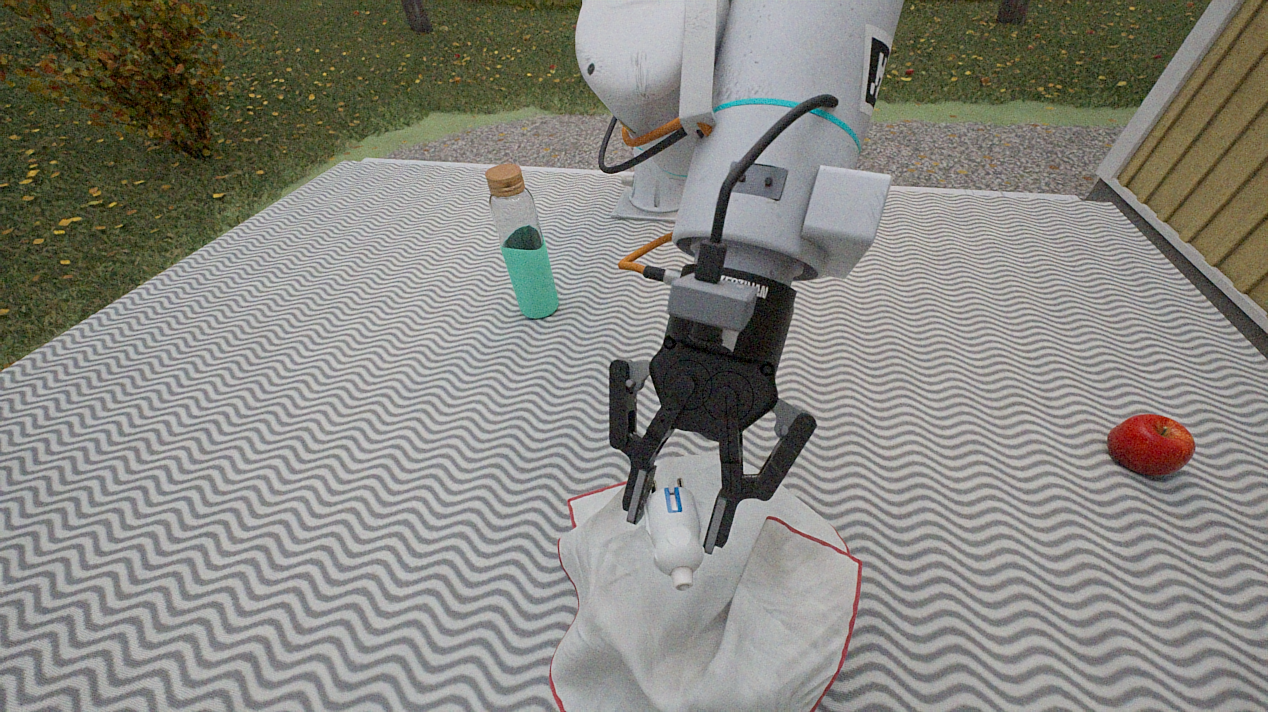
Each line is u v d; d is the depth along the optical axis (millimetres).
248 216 2757
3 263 2357
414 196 1101
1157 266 775
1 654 442
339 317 785
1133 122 1958
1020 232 867
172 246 2530
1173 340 655
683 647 354
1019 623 419
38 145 3224
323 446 596
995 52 4333
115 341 769
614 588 366
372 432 608
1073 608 425
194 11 2952
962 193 989
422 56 5200
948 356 654
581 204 1031
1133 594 431
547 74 4491
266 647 435
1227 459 522
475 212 1029
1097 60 4015
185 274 905
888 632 419
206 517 533
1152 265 778
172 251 2478
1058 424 566
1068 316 700
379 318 778
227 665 426
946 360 649
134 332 783
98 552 509
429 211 1043
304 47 5088
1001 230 875
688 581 258
